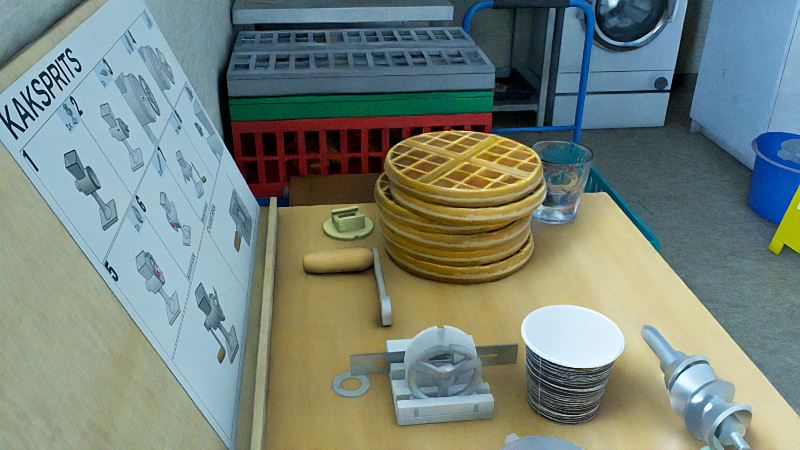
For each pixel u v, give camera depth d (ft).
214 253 2.247
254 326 2.280
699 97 11.576
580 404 1.917
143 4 2.554
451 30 6.424
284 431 1.934
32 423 1.135
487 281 2.591
